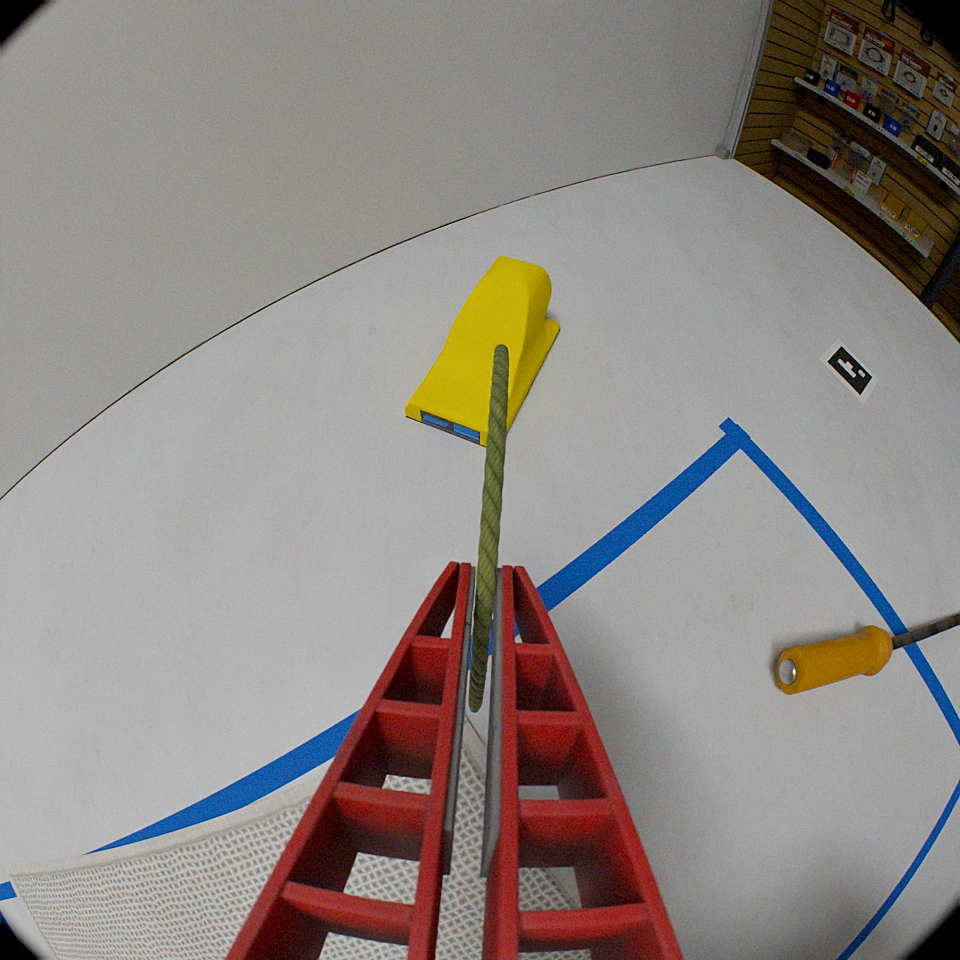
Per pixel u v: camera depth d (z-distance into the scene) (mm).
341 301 403
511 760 54
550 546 296
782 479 318
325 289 412
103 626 262
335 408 346
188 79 199
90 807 197
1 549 284
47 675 239
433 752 65
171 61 179
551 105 397
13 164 148
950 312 1395
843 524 300
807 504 308
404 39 265
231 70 214
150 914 163
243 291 375
